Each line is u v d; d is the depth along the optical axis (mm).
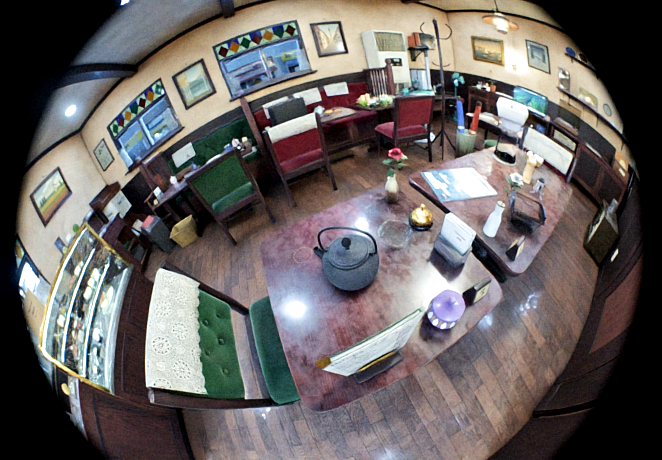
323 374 368
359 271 441
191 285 555
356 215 680
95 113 806
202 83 1614
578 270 644
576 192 1064
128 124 1360
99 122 961
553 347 490
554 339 516
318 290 519
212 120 2029
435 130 2620
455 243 434
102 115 936
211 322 557
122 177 1756
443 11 1375
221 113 2035
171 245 1986
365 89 2395
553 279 750
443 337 357
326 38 1740
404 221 612
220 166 1248
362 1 1309
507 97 1615
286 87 2138
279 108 1566
